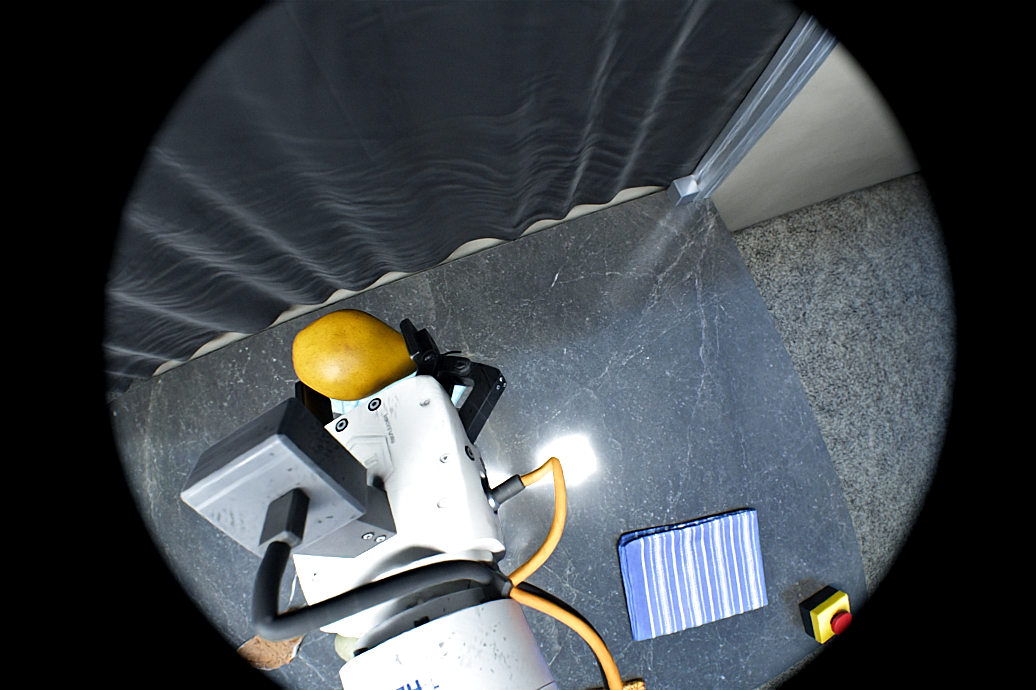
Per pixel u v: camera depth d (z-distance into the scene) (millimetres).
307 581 149
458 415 202
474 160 443
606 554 560
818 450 597
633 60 371
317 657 513
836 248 1475
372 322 250
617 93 418
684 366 619
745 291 648
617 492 579
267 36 207
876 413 1343
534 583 549
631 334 628
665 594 539
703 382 615
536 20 287
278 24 203
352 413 199
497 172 464
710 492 581
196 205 327
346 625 138
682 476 585
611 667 129
